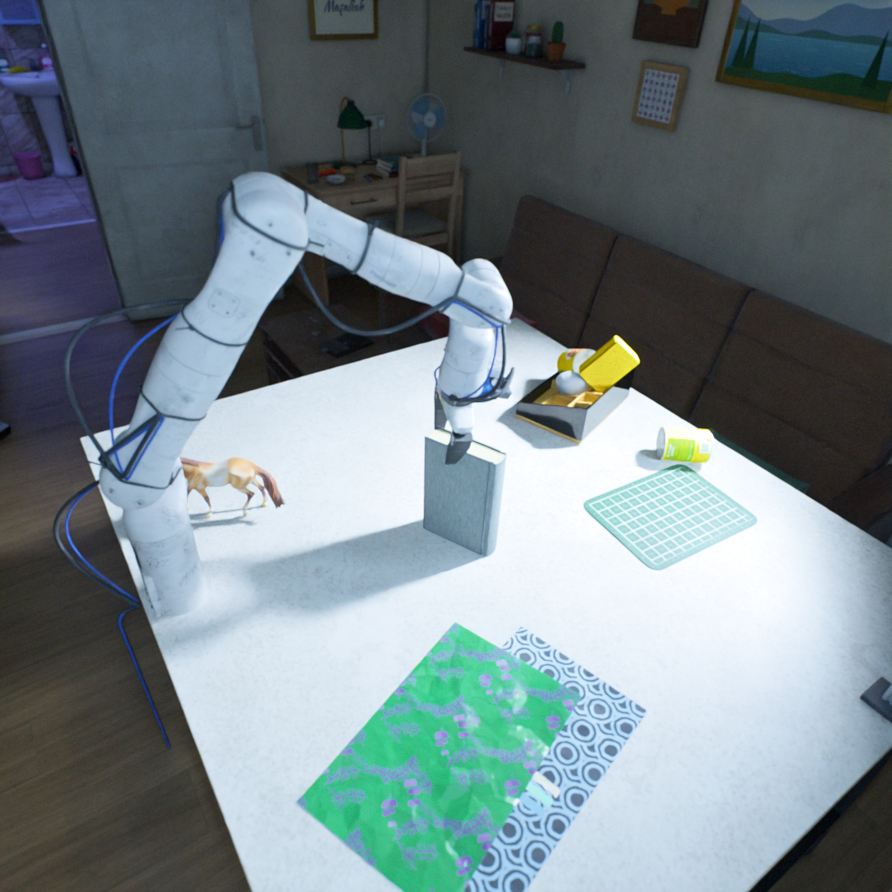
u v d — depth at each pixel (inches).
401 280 33.44
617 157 123.12
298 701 38.83
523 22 132.29
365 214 173.08
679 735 38.02
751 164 102.21
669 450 57.24
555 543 50.16
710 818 34.37
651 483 56.24
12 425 119.57
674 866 32.48
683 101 108.51
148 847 64.72
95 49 123.28
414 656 41.62
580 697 39.63
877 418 78.12
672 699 39.86
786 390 86.29
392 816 33.77
